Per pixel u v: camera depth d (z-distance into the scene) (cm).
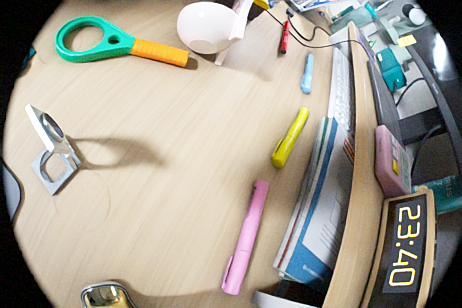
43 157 10.9
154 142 17.3
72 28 13.0
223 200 19.9
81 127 13.6
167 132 18.2
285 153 24.5
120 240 13.6
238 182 21.5
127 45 16.0
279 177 25.1
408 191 18.0
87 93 14.2
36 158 10.3
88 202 12.8
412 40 30.4
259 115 25.7
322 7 70.1
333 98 38.5
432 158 29.5
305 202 23.5
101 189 13.7
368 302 11.8
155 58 18.3
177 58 19.1
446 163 25.7
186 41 18.9
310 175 26.9
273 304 16.3
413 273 10.3
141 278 13.6
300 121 28.2
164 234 15.9
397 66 38.9
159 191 16.6
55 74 12.3
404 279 10.7
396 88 39.8
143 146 16.6
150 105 17.8
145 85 17.8
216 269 17.6
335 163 27.8
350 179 30.1
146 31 19.0
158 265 14.8
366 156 18.7
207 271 17.1
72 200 12.0
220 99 22.7
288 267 18.6
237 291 16.6
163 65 19.4
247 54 27.7
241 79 25.5
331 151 28.4
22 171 9.5
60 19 12.4
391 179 17.4
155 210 16.0
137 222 14.8
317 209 22.8
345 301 11.4
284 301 15.7
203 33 17.5
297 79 33.8
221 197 19.9
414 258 11.2
